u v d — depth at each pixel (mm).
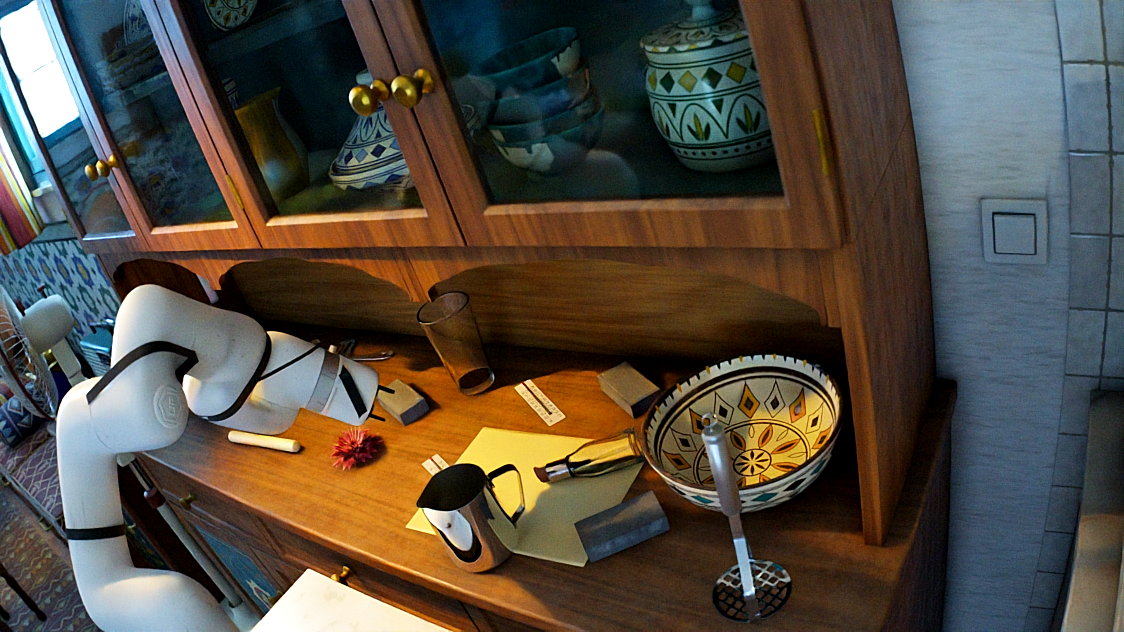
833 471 898
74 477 693
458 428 1211
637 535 895
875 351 675
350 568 1179
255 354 833
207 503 1465
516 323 1331
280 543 1321
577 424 1132
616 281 1159
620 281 1155
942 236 858
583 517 969
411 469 1157
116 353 682
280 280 1672
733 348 1115
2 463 2733
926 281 870
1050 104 697
